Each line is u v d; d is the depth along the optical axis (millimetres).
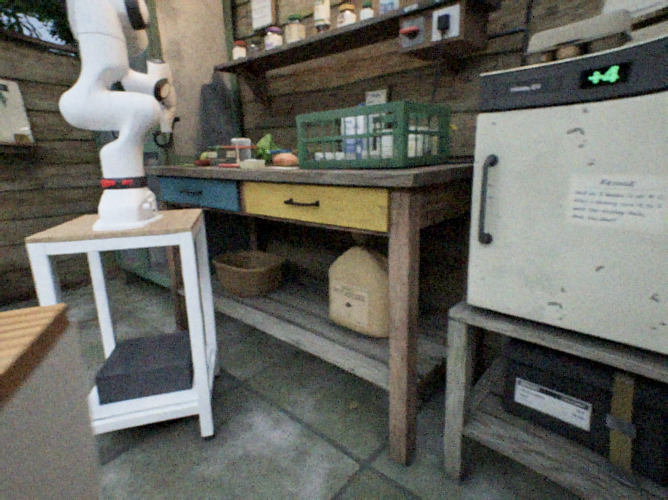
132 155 1151
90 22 1070
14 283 2520
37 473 289
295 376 1577
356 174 985
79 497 362
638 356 763
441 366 1250
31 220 2536
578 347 799
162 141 1944
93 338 1977
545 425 1006
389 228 993
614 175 716
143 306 2372
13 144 2314
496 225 873
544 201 799
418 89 1513
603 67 699
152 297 2519
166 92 1590
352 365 1210
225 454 1191
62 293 2651
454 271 1551
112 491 1094
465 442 1058
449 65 1341
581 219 762
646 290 720
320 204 1129
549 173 784
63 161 2612
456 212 1185
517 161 819
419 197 977
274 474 1112
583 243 768
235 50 1941
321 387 1500
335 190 1078
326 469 1123
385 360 1246
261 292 1805
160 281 2286
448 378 1022
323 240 2030
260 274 1758
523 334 868
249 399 1446
